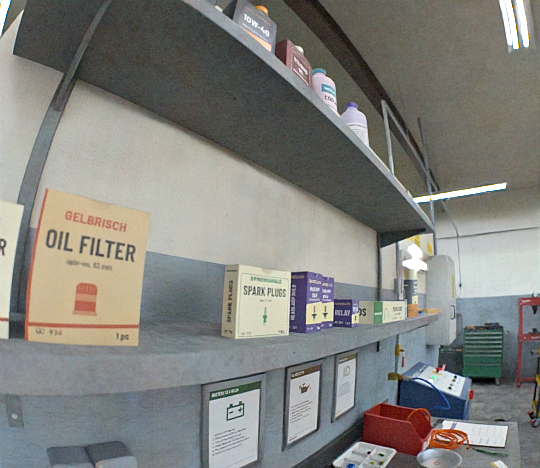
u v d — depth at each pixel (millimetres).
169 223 494
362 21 1693
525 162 3217
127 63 339
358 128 765
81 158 376
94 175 392
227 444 516
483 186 3554
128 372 183
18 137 295
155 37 300
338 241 976
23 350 135
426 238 2236
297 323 445
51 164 338
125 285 230
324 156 618
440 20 1534
